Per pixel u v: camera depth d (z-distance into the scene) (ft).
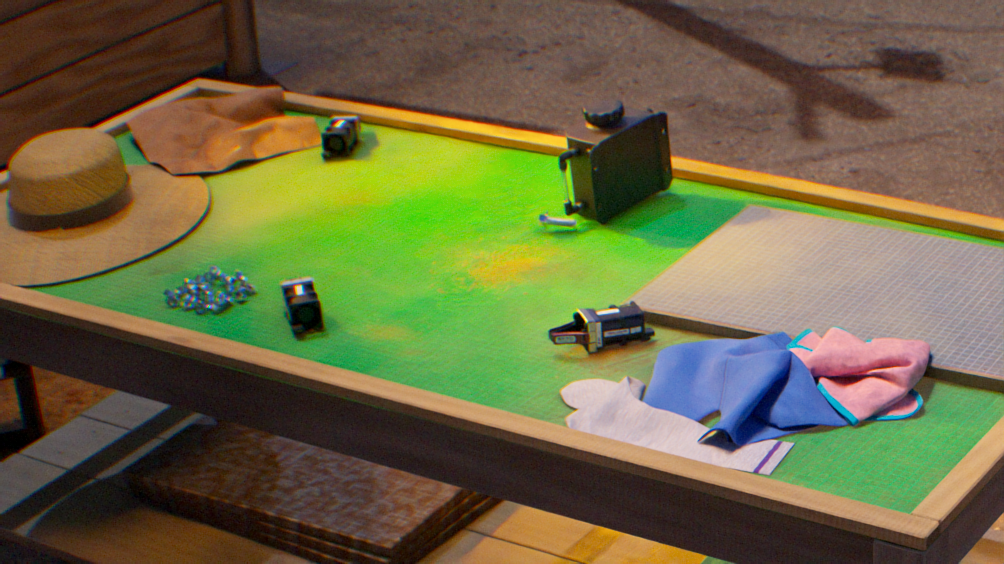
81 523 9.540
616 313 7.976
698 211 9.255
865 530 6.819
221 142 9.830
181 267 8.721
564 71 17.904
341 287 8.532
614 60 18.171
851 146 16.283
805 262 8.599
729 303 8.238
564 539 9.483
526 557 9.343
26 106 15.669
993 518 7.470
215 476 9.577
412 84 17.633
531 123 16.726
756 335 8.036
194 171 9.609
